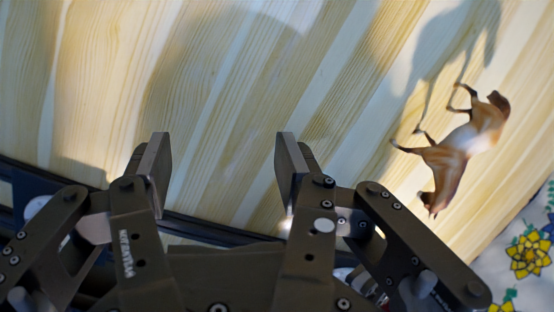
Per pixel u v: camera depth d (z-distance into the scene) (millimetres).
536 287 576
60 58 335
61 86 354
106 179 441
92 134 399
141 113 397
